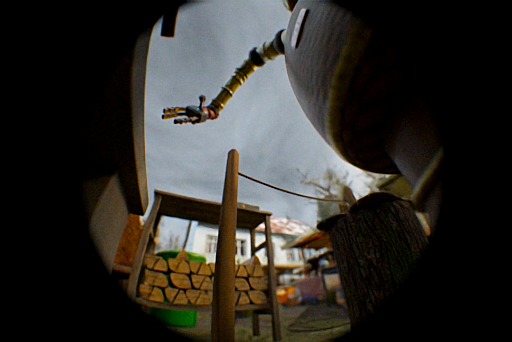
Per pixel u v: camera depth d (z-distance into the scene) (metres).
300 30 0.225
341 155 0.251
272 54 0.752
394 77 0.140
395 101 0.154
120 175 0.314
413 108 0.132
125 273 1.138
